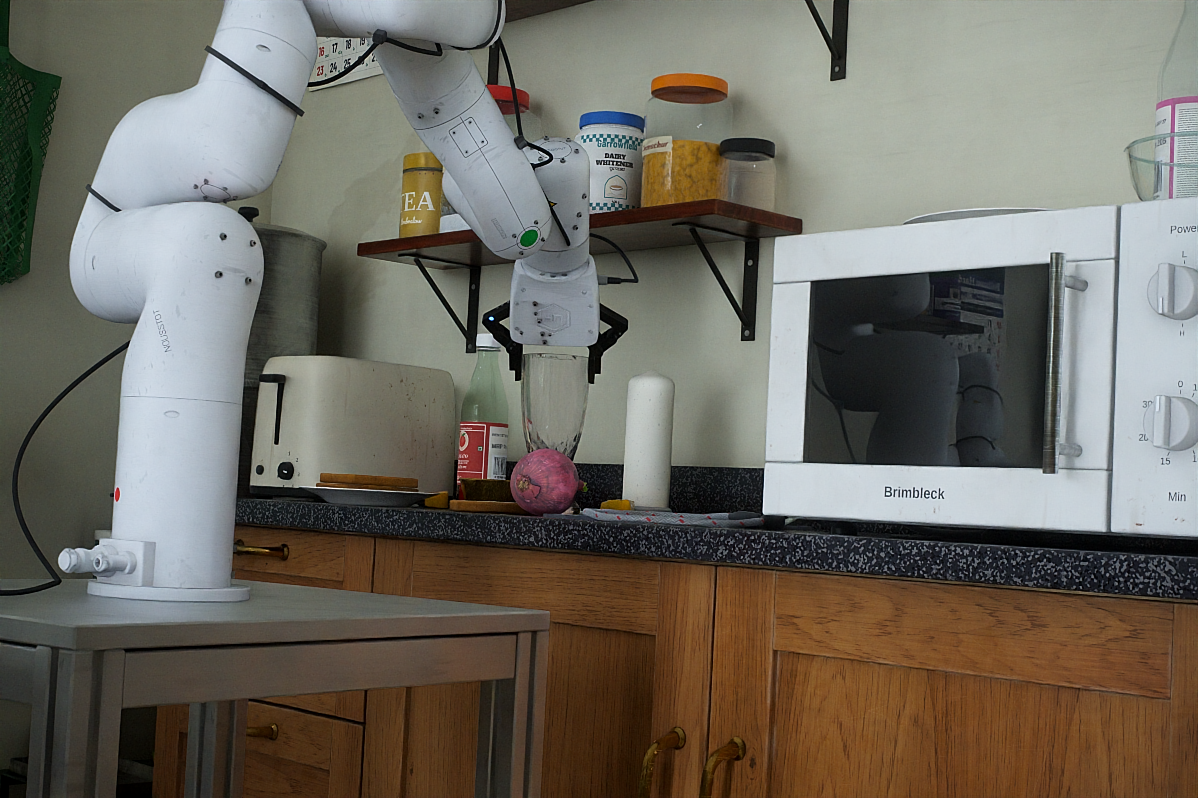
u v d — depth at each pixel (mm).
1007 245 1382
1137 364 1290
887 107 2001
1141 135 1760
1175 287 1249
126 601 1269
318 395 2204
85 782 1058
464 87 1646
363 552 1946
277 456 2229
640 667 1627
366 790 1908
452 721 1822
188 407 1316
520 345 1955
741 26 2179
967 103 1920
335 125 2822
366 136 2755
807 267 1532
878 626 1422
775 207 2114
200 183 1379
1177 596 1201
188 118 1368
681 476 2171
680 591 1587
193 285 1314
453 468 2367
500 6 1551
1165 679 1234
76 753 1044
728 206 1985
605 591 1658
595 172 2170
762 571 1517
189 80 2834
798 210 2087
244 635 1152
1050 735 1306
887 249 1469
